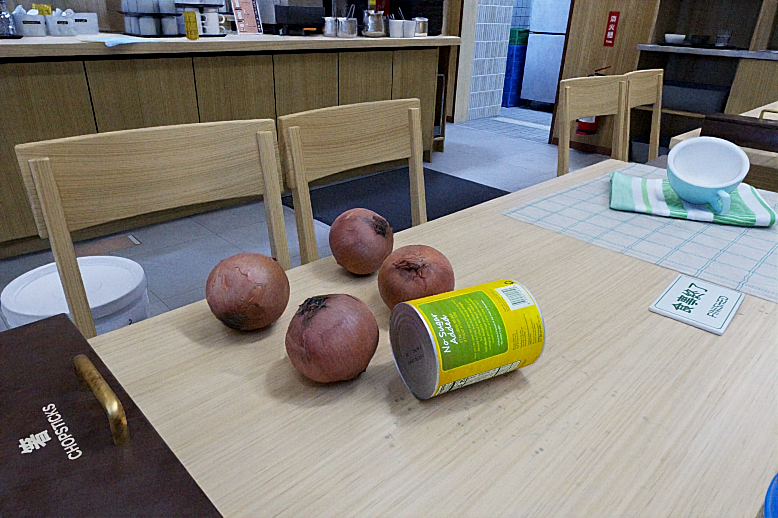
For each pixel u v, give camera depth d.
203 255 2.299
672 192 0.896
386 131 1.270
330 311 0.401
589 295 0.580
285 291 0.479
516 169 3.739
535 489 0.341
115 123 2.273
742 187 0.891
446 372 0.380
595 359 0.472
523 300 0.418
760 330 0.526
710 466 0.363
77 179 0.834
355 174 3.443
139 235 2.472
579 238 0.726
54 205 0.804
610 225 0.775
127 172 0.887
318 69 2.899
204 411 0.396
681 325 0.529
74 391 0.321
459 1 4.794
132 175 0.894
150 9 2.466
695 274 0.634
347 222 0.570
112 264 1.414
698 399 0.427
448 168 3.705
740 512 0.330
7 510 0.245
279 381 0.430
